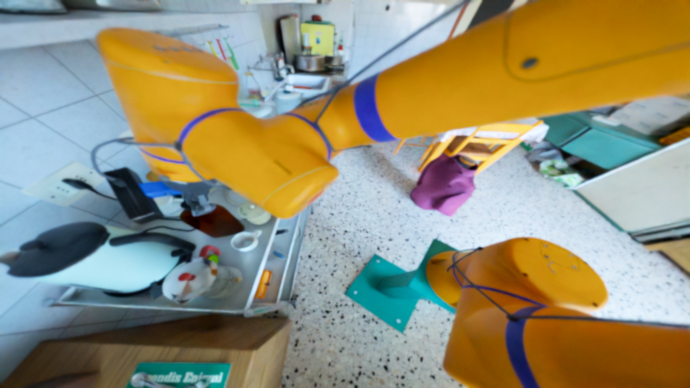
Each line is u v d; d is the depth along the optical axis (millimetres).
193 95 165
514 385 220
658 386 137
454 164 1240
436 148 1696
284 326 755
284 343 807
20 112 350
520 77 118
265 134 179
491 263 364
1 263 289
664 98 1511
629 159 1573
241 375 377
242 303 428
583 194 1849
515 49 113
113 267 338
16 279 366
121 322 570
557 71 108
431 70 145
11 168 346
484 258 386
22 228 366
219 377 371
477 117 152
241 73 1076
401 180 1921
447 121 165
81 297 420
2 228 344
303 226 1298
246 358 395
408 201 1716
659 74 95
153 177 535
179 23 357
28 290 382
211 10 795
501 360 235
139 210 262
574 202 1827
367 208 1629
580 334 194
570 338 197
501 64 119
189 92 162
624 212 1578
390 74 171
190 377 369
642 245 1509
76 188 428
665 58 89
